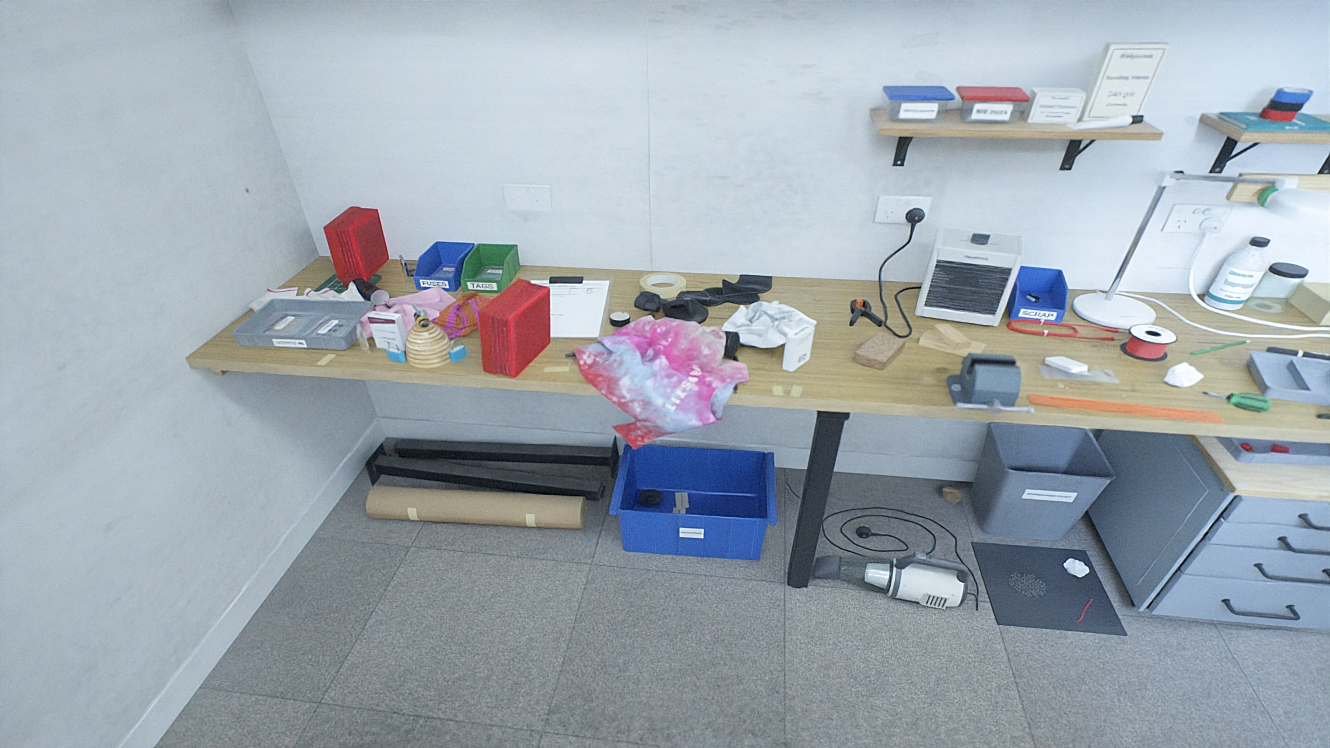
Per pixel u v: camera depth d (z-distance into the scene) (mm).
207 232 1564
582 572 1910
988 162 1570
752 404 1394
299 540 1975
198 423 1584
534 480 2141
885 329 1584
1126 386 1383
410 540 2017
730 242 1781
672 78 1545
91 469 1329
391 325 1499
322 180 1825
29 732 1251
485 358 1426
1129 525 1772
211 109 1546
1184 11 1343
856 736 1519
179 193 1479
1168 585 1623
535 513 1990
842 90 1514
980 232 1562
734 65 1511
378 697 1612
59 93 1210
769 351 1514
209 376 1605
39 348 1212
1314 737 1500
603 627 1761
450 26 1539
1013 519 1935
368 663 1686
